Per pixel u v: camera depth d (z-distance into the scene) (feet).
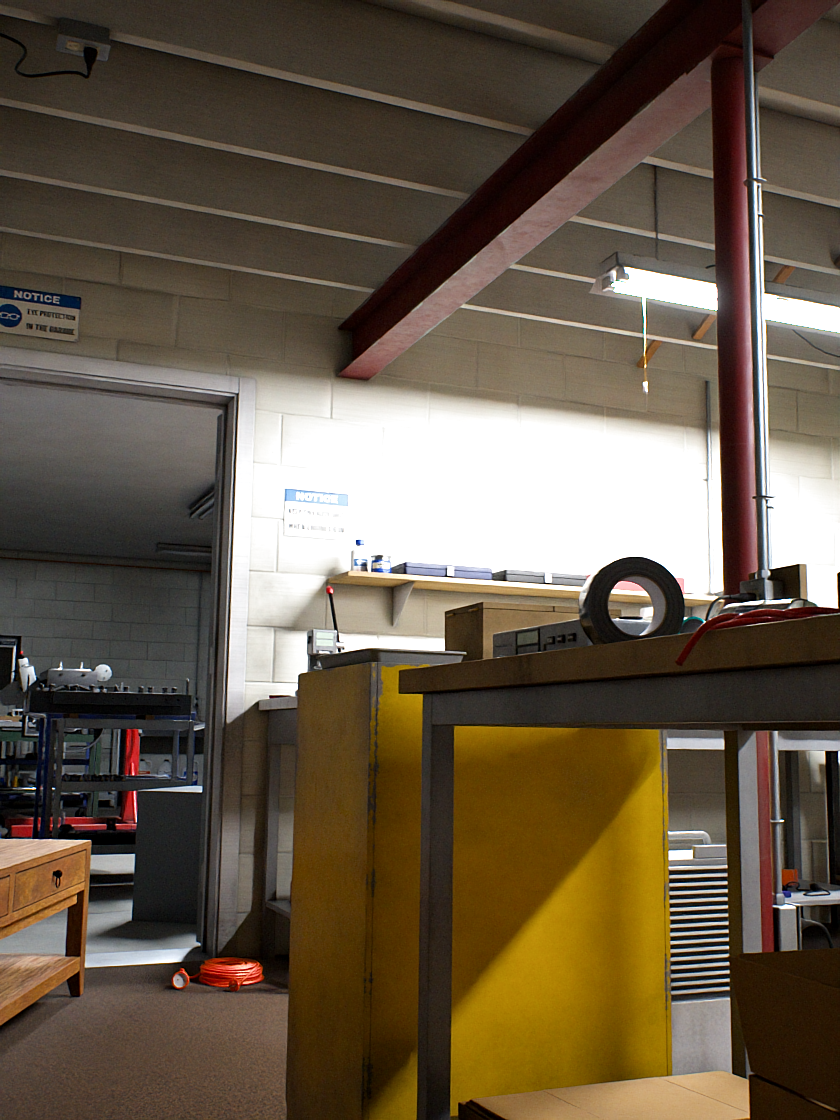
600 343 16.586
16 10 8.547
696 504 16.853
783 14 7.393
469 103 9.897
